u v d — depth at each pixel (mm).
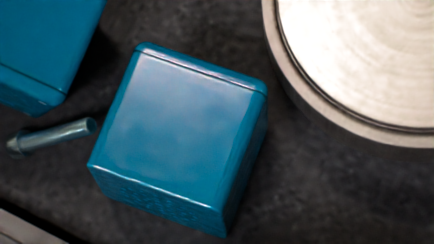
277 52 374
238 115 354
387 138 361
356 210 391
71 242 417
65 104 406
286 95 404
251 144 363
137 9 415
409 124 358
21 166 400
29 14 363
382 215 390
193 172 350
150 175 350
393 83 363
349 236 388
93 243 391
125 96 357
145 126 354
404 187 392
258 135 374
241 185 375
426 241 387
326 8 373
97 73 409
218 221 360
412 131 360
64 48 365
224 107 355
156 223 392
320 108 366
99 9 371
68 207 395
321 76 366
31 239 382
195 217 369
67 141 402
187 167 350
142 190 357
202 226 379
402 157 370
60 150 401
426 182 393
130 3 416
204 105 356
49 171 399
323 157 397
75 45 366
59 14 366
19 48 361
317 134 399
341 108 364
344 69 366
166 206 368
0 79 360
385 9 372
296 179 395
